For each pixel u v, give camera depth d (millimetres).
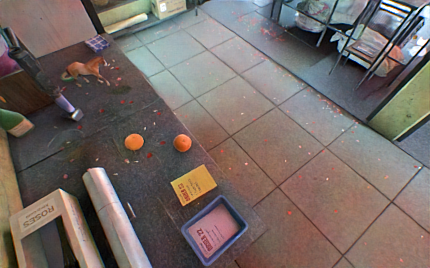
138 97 1029
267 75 2255
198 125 1912
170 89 2172
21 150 878
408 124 1595
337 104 2010
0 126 842
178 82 2226
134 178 799
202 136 1846
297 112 1970
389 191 1546
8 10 1150
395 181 1586
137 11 2674
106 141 893
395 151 1724
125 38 2690
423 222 1426
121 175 807
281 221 1450
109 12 2495
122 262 586
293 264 1311
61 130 930
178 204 742
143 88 1063
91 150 871
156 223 709
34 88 924
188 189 770
